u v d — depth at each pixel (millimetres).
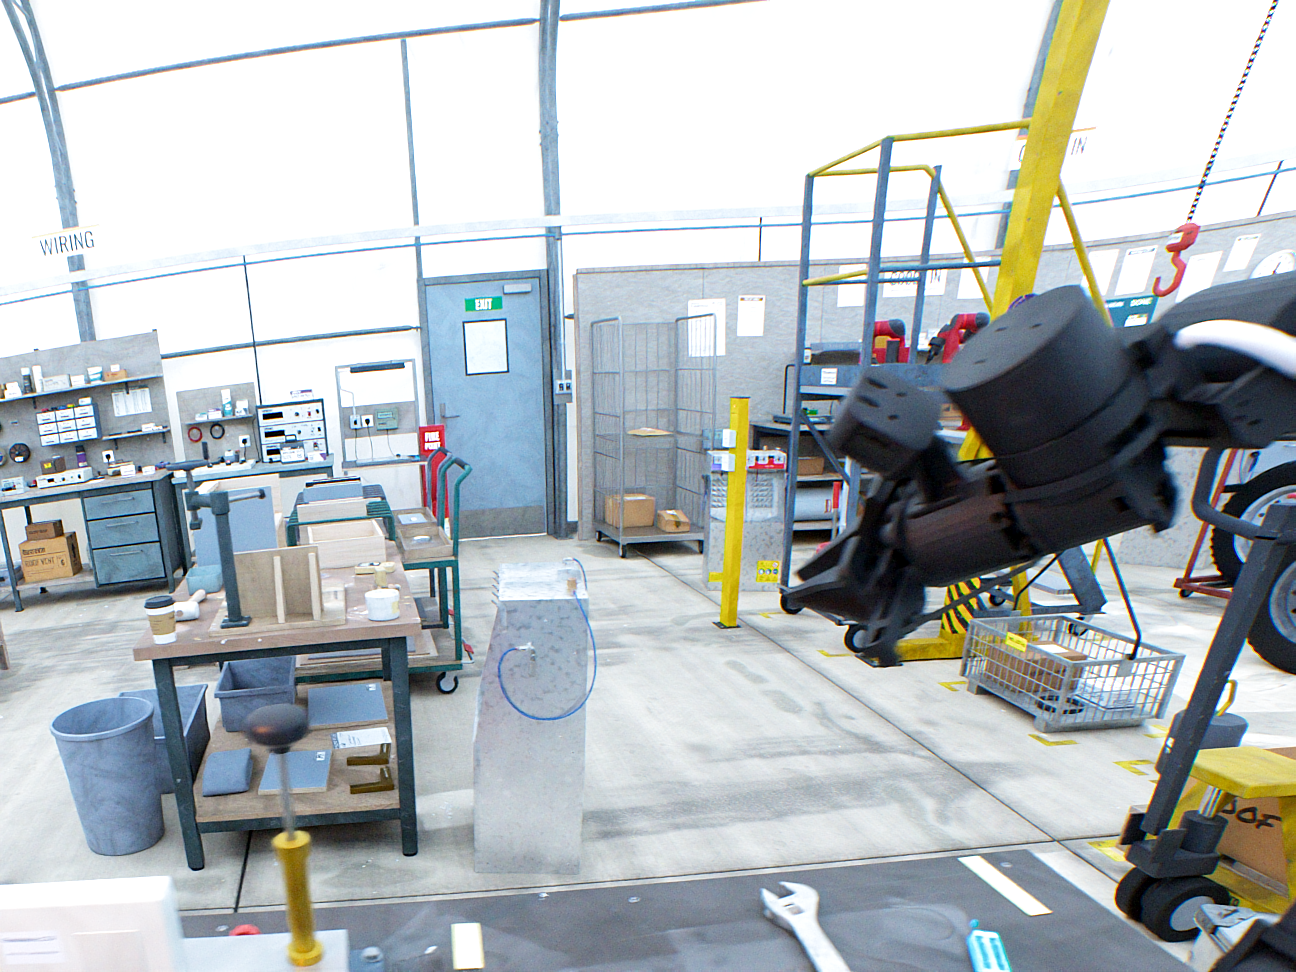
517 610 2267
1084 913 715
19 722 4386
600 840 2725
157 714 3868
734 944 760
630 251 6268
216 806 2827
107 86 5906
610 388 6398
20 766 3846
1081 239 3172
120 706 3078
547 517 7194
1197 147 5639
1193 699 1695
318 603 2459
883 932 740
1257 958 473
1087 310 313
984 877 787
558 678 2322
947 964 687
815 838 2566
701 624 4631
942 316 5912
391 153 6089
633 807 2889
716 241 6171
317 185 6228
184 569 7234
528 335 6575
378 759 2967
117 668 5031
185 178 6256
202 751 3681
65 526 7551
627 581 5615
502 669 2348
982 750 2941
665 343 6211
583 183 6076
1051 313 325
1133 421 340
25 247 6530
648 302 6091
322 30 5629
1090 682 3044
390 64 5774
